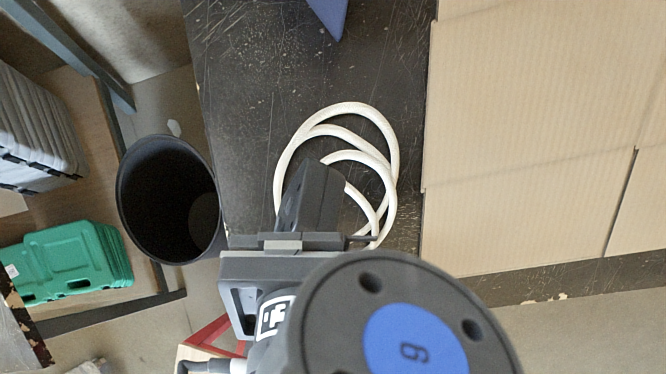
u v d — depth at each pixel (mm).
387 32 267
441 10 251
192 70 879
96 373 1320
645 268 323
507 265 334
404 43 268
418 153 304
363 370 50
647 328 1039
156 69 871
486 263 336
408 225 335
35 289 990
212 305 1219
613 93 260
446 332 58
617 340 1072
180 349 451
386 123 289
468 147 291
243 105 305
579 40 248
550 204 303
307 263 145
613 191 291
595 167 285
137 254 950
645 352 1078
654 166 278
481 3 246
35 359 500
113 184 863
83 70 731
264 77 292
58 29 637
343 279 58
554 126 275
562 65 256
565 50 252
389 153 307
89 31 706
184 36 771
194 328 1279
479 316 63
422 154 304
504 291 354
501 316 1087
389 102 289
